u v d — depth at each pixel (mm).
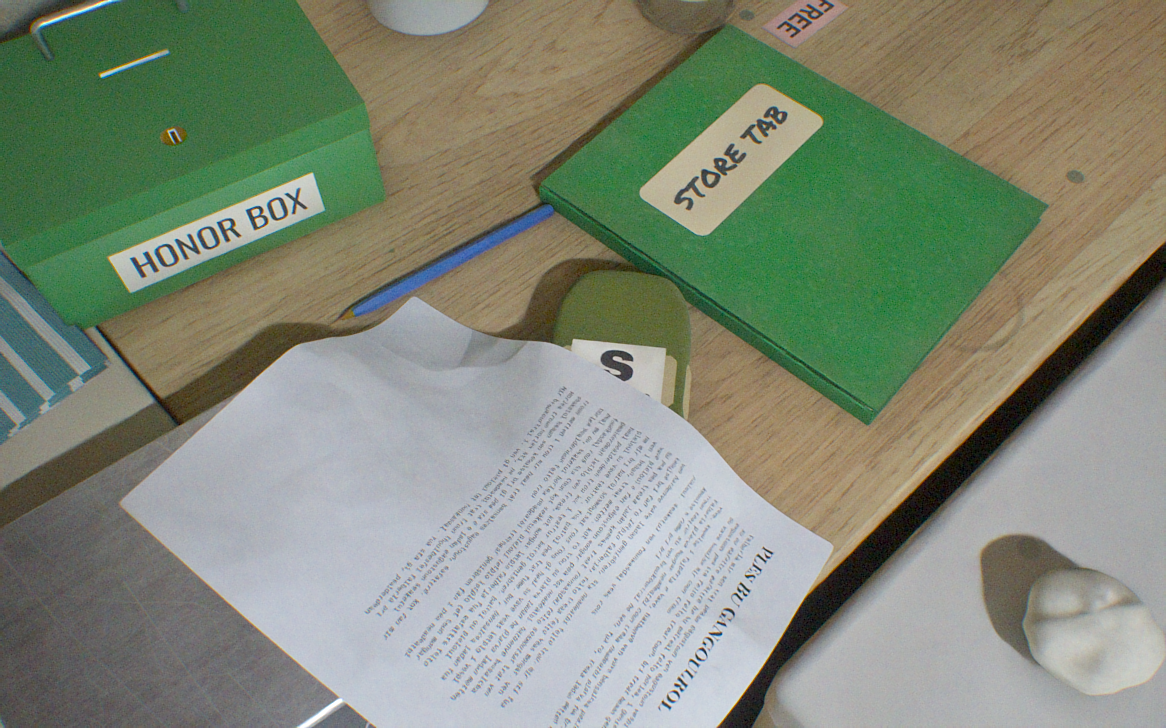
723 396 605
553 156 696
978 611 593
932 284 626
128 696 472
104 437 588
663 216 651
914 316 615
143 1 645
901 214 653
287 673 478
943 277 629
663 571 530
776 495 573
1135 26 764
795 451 587
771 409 600
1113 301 1065
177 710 469
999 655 580
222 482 525
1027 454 643
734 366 615
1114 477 636
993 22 765
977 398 605
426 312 632
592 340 580
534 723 476
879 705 566
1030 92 729
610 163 673
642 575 526
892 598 596
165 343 620
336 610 492
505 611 498
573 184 663
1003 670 576
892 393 604
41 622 489
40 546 508
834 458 585
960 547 612
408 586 498
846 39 755
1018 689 571
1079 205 678
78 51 622
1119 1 777
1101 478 635
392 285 634
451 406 574
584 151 678
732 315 627
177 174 575
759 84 709
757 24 762
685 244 640
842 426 595
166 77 612
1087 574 553
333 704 471
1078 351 1144
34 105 600
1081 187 686
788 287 624
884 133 688
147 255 603
